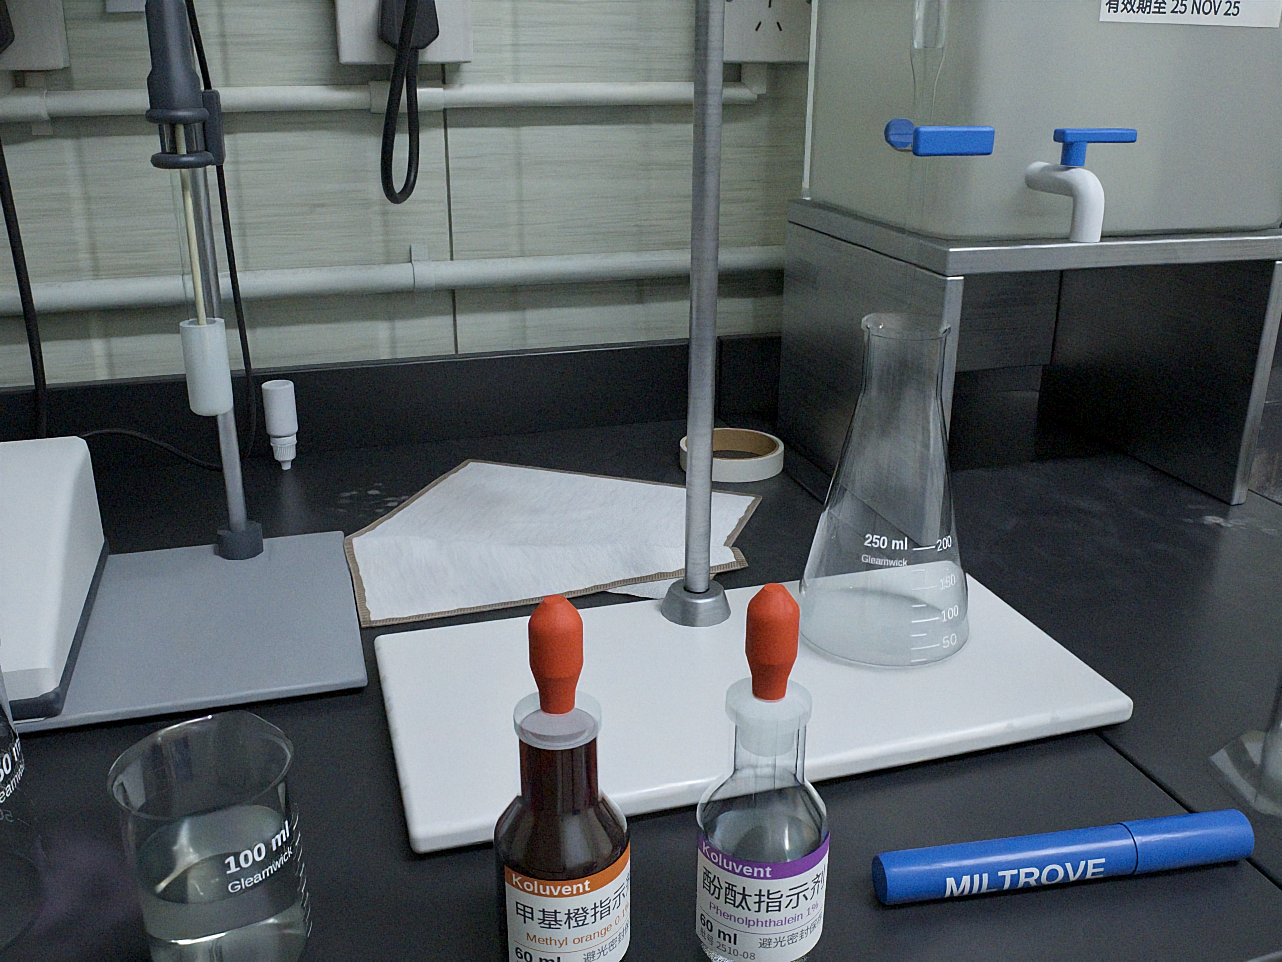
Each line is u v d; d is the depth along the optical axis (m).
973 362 0.865
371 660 0.538
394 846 0.413
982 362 0.867
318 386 0.795
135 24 0.720
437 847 0.403
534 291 0.854
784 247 0.880
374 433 0.818
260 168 0.771
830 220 0.730
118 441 0.768
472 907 0.384
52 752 0.465
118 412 0.762
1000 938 0.370
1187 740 0.477
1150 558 0.648
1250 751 0.469
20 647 0.468
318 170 0.782
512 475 0.765
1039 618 0.580
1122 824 0.399
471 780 0.426
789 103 0.862
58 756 0.462
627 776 0.429
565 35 0.799
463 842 0.405
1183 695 0.511
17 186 0.731
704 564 0.541
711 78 0.465
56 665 0.474
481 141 0.807
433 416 0.826
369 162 0.790
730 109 0.851
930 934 0.372
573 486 0.747
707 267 0.492
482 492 0.733
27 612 0.482
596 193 0.843
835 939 0.371
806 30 0.812
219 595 0.578
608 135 0.831
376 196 0.799
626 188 0.848
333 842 0.415
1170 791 0.445
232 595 0.578
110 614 0.557
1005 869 0.383
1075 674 0.499
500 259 0.822
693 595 0.543
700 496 0.528
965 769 0.459
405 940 0.369
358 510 0.710
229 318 0.797
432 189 0.808
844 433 0.741
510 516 0.699
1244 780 0.450
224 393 0.512
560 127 0.819
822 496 0.736
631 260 0.844
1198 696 0.510
